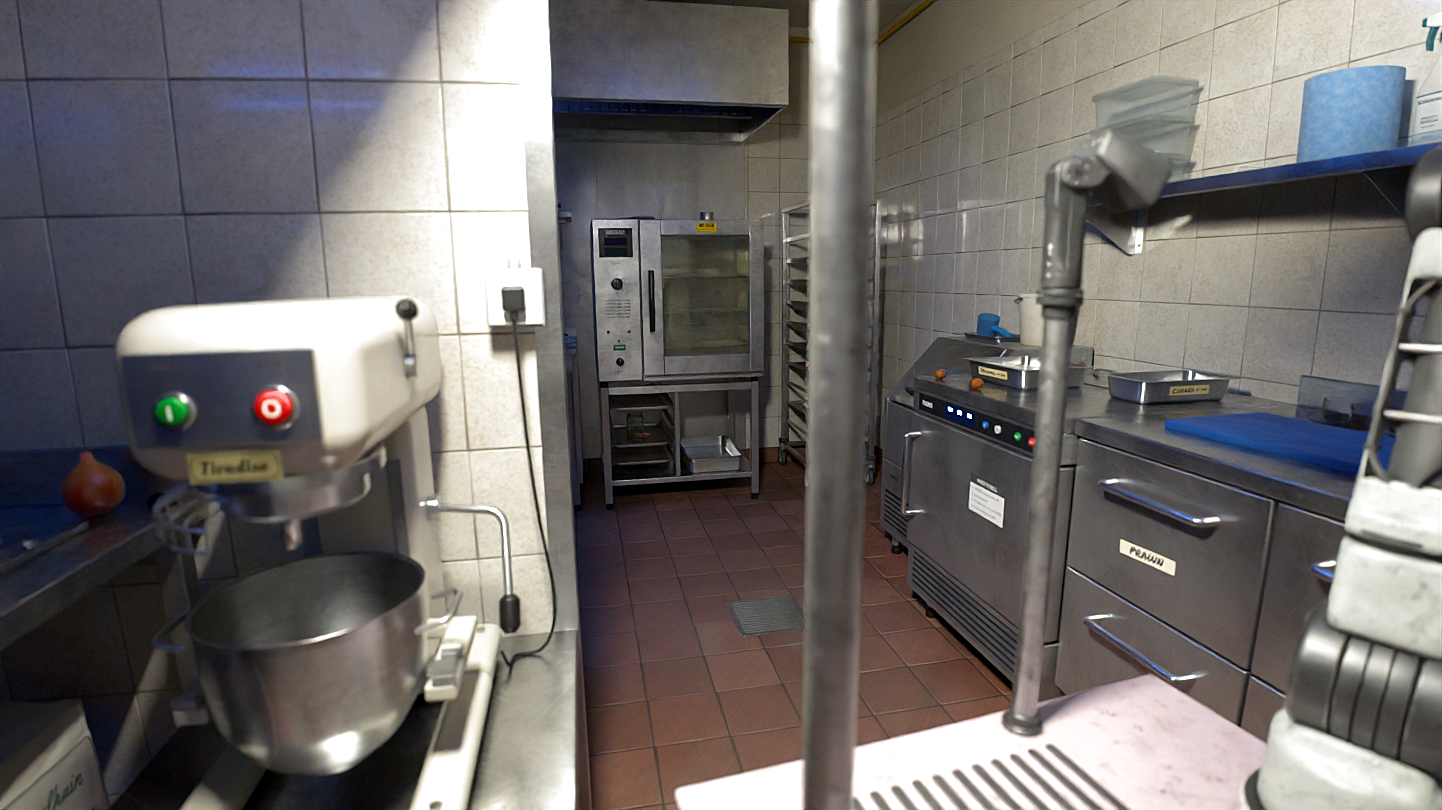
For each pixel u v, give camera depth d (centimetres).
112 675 113.3
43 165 98.0
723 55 303.6
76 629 110.8
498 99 109.2
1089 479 158.6
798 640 229.2
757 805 76.0
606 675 210.0
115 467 105.8
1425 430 58.5
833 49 41.2
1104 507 154.1
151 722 115.9
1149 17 215.5
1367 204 156.2
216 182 103.3
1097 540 156.7
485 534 121.6
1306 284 172.0
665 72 300.2
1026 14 275.9
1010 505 181.6
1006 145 295.2
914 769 81.3
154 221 102.5
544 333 117.2
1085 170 73.3
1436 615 55.7
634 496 384.5
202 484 68.7
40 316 101.6
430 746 88.8
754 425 369.0
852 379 45.0
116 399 105.9
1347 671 59.8
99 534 92.0
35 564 81.6
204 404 62.1
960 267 337.5
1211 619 127.1
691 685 204.4
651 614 248.7
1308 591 108.4
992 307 312.5
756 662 216.5
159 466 63.5
